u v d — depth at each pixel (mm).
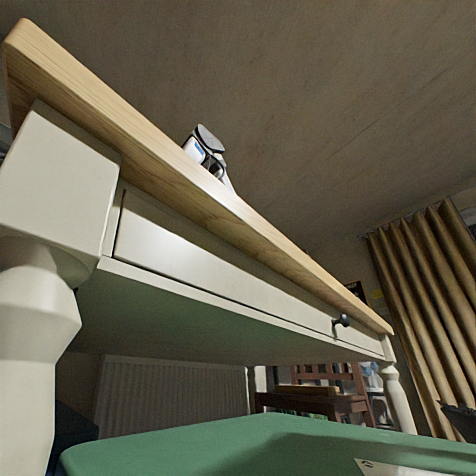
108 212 148
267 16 978
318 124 1385
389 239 2049
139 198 196
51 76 129
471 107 1283
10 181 113
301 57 1099
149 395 929
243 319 277
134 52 1095
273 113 1333
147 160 176
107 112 150
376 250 2009
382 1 932
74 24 1012
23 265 117
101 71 1166
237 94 1248
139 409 880
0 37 1031
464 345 1467
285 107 1302
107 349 621
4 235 112
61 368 823
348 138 1461
